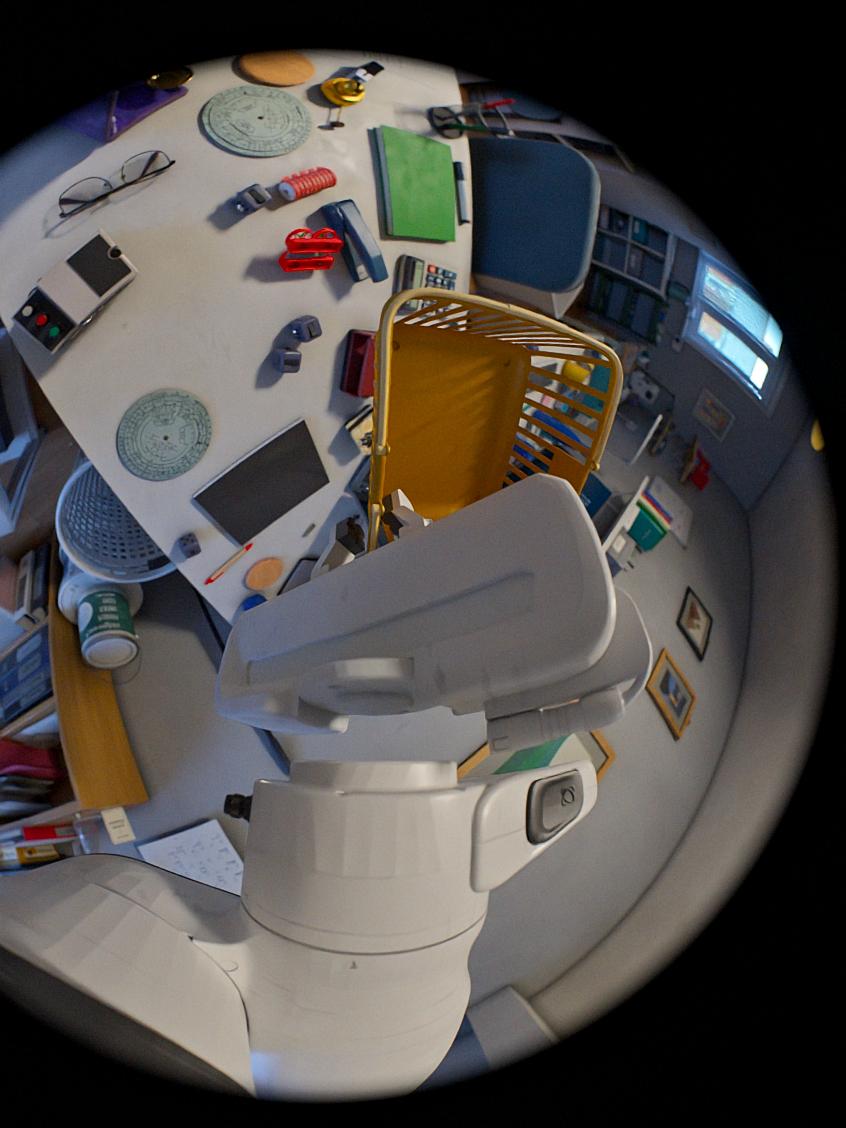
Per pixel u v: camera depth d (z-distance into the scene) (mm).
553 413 139
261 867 60
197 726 811
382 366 96
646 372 1283
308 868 53
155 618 1025
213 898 72
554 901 353
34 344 181
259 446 476
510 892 423
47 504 879
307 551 774
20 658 681
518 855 52
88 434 306
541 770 71
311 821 61
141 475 393
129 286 200
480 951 322
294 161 133
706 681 506
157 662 934
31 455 565
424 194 195
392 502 160
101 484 872
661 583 776
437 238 270
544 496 87
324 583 150
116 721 783
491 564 92
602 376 710
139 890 53
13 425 529
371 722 767
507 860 51
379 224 246
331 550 177
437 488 223
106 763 618
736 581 616
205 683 880
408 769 75
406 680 93
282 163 133
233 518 553
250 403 412
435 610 103
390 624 114
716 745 349
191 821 657
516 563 85
